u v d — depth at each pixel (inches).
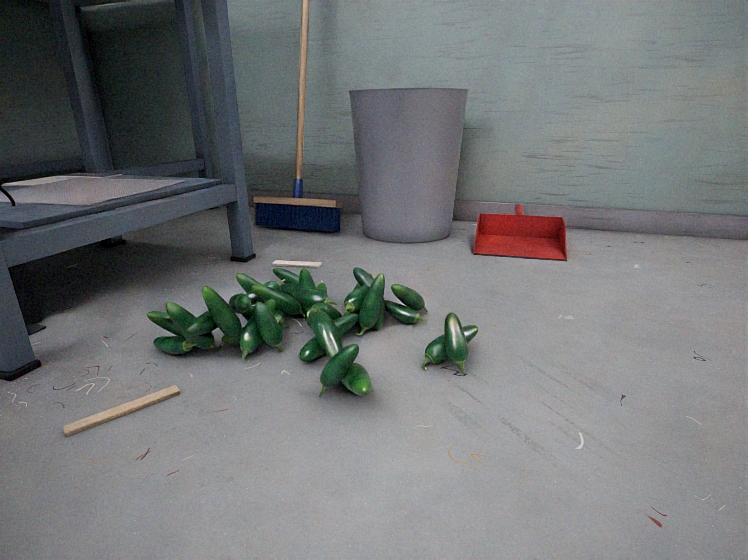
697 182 51.94
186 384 25.32
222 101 40.91
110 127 77.92
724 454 19.74
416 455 19.92
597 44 50.84
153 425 21.99
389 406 23.26
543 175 57.24
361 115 48.74
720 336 30.01
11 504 17.55
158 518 16.91
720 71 47.96
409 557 15.34
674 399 23.54
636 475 18.67
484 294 37.32
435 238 52.67
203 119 67.76
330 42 60.70
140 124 75.58
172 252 49.50
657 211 54.11
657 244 50.63
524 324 32.01
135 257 47.91
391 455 19.94
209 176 70.34
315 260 46.32
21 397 24.25
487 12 53.43
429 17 55.68
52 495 17.96
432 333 30.86
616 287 38.49
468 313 33.85
